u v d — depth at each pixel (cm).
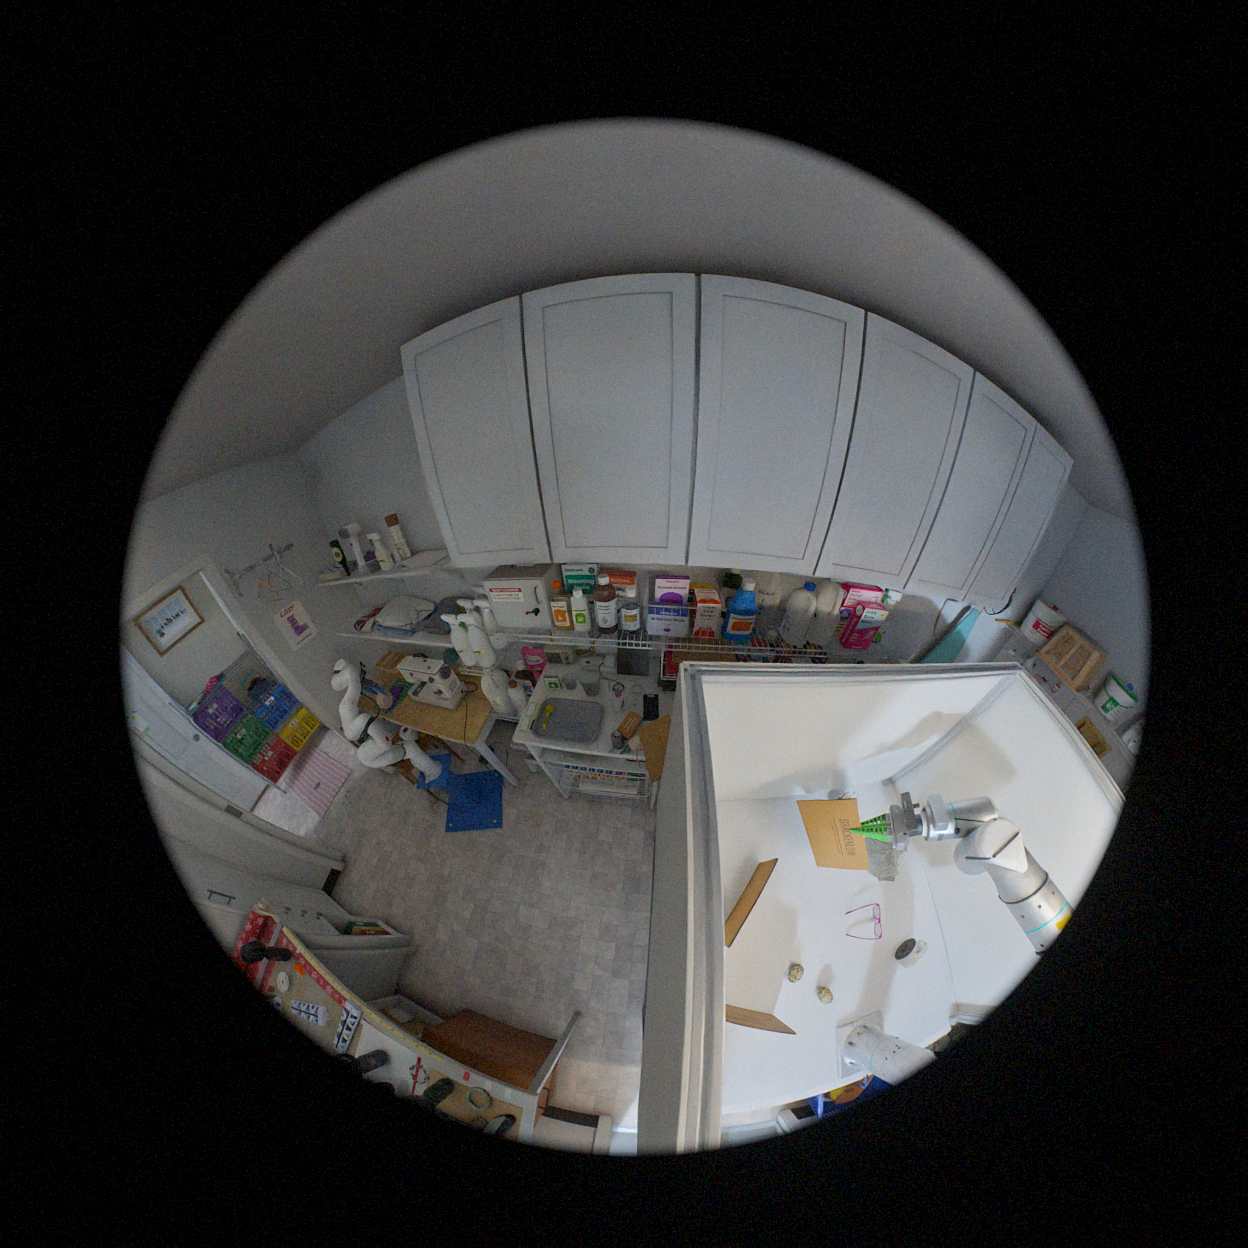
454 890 104.1
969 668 37.8
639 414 49.9
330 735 175.1
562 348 40.1
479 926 90.3
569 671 133.9
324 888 69.9
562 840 139.8
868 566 64.6
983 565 51.5
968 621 88.5
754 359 38.2
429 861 114.8
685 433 51.3
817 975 36.3
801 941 46.9
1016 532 39.7
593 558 74.8
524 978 71.3
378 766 77.7
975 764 45.7
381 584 128.6
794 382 39.6
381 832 120.7
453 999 52.1
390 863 105.7
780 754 64.7
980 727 47.0
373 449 76.3
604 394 47.2
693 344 37.8
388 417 68.0
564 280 33.1
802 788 84.9
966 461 35.9
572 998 65.7
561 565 100.3
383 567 94.0
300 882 56.2
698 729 34.5
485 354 39.7
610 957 85.5
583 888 116.7
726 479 57.5
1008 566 47.9
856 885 56.6
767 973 41.1
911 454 41.5
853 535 59.9
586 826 148.1
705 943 14.9
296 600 89.2
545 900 109.1
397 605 116.2
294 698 142.9
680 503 62.4
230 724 74.7
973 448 32.7
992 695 43.3
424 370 40.0
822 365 35.3
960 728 54.0
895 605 102.8
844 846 51.3
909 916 40.0
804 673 40.9
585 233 18.8
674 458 55.4
